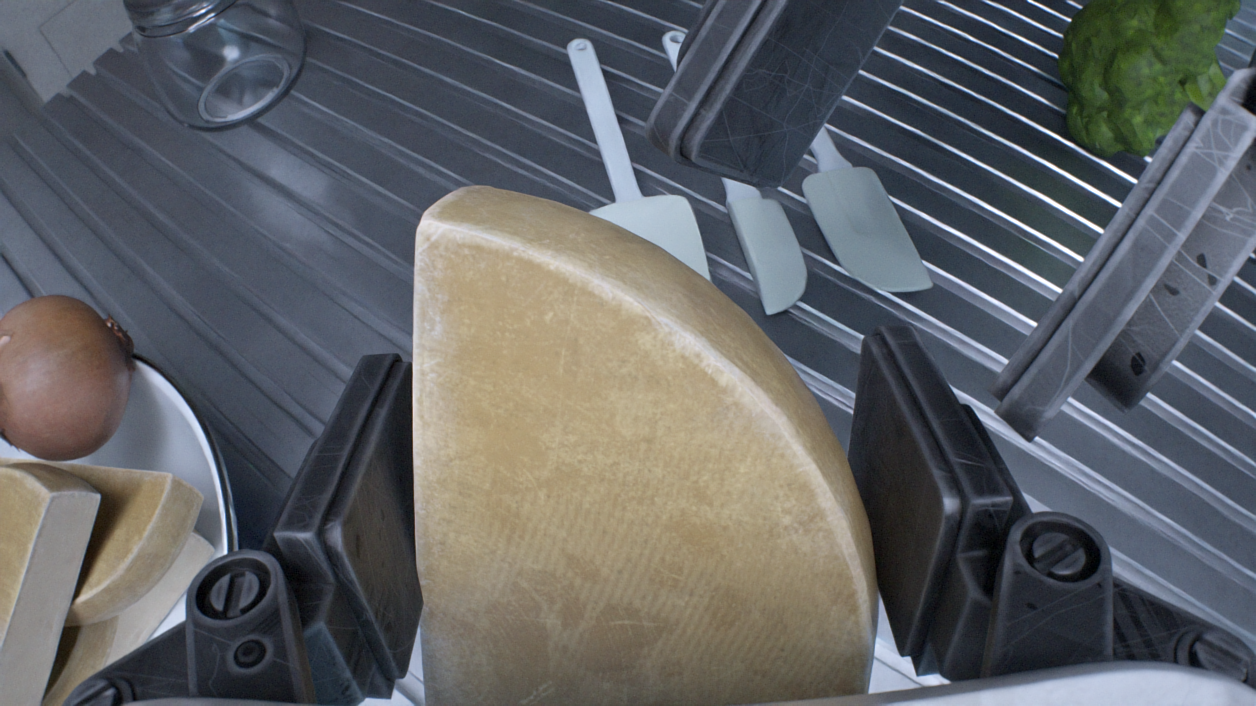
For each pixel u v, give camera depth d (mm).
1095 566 70
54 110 534
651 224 414
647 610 100
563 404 93
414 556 105
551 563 101
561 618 103
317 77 515
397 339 415
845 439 365
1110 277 64
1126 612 69
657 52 509
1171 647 64
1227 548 323
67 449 263
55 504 220
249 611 73
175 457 346
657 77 495
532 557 101
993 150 458
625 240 98
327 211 449
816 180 435
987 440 95
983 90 487
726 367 88
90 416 263
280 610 71
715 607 98
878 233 415
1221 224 63
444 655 110
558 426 94
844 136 466
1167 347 67
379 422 96
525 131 473
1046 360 68
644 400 91
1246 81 59
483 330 91
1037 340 69
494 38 524
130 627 304
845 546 93
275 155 477
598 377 91
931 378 95
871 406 106
